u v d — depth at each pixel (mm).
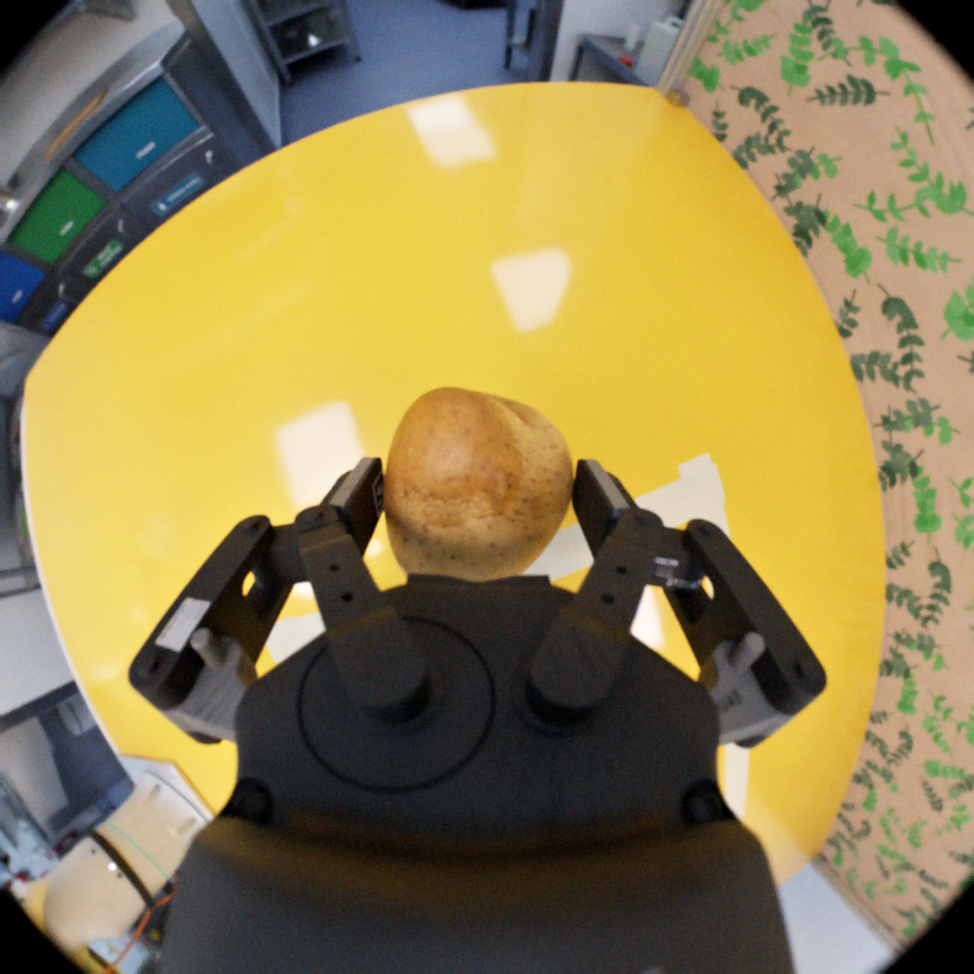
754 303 274
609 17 488
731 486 271
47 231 295
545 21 542
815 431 274
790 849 271
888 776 180
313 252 267
